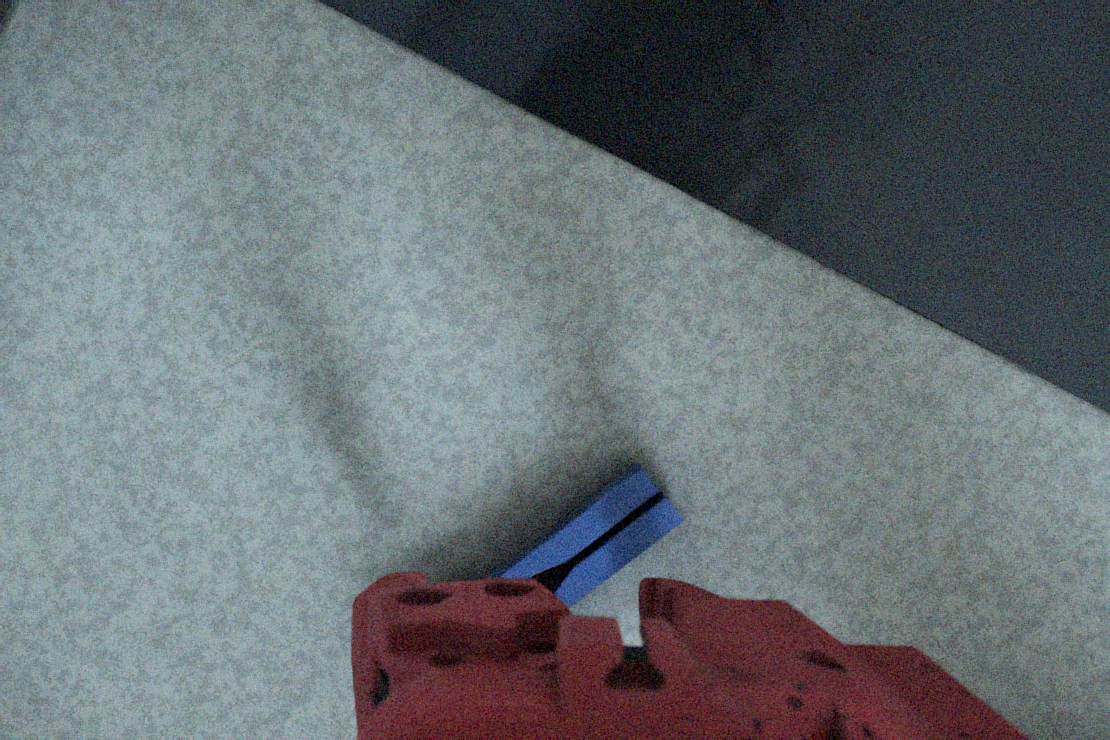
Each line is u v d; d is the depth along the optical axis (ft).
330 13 0.553
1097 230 0.548
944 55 0.547
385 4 0.549
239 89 0.556
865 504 0.562
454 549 0.566
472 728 0.210
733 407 0.560
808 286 0.557
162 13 0.554
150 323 0.562
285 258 0.560
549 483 0.564
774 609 0.281
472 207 0.557
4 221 0.561
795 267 0.556
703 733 0.211
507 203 0.557
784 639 0.252
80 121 0.558
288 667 0.571
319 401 0.563
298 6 0.553
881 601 0.564
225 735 0.573
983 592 0.563
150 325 0.563
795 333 0.558
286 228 0.559
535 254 0.558
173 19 0.554
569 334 0.560
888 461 0.561
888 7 0.546
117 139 0.558
